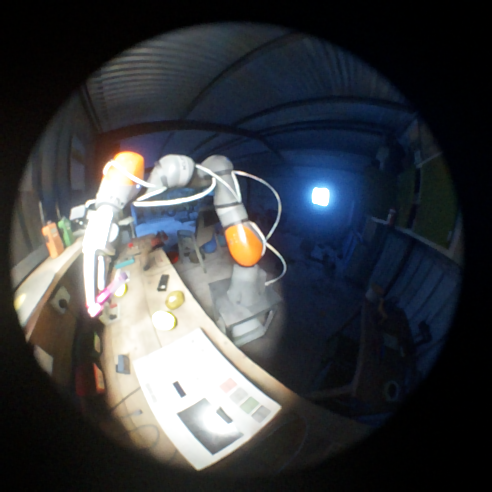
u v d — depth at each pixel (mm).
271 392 166
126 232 964
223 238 2816
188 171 339
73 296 198
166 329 303
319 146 1797
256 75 335
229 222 516
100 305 123
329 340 814
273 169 4391
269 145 2353
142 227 4933
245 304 679
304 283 1765
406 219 257
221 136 2174
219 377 169
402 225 310
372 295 457
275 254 2677
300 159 2831
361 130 628
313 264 2285
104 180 147
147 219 6890
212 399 119
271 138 2188
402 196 287
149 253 837
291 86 419
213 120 1304
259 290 756
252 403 110
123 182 182
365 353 215
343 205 3314
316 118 726
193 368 181
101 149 479
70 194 245
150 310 390
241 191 6976
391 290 579
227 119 1330
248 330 889
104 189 147
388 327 247
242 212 517
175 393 115
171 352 207
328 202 3765
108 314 281
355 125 647
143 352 228
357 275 1486
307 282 1782
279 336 1014
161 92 353
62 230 131
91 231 131
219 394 132
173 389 122
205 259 2413
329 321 1061
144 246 956
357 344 544
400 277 479
